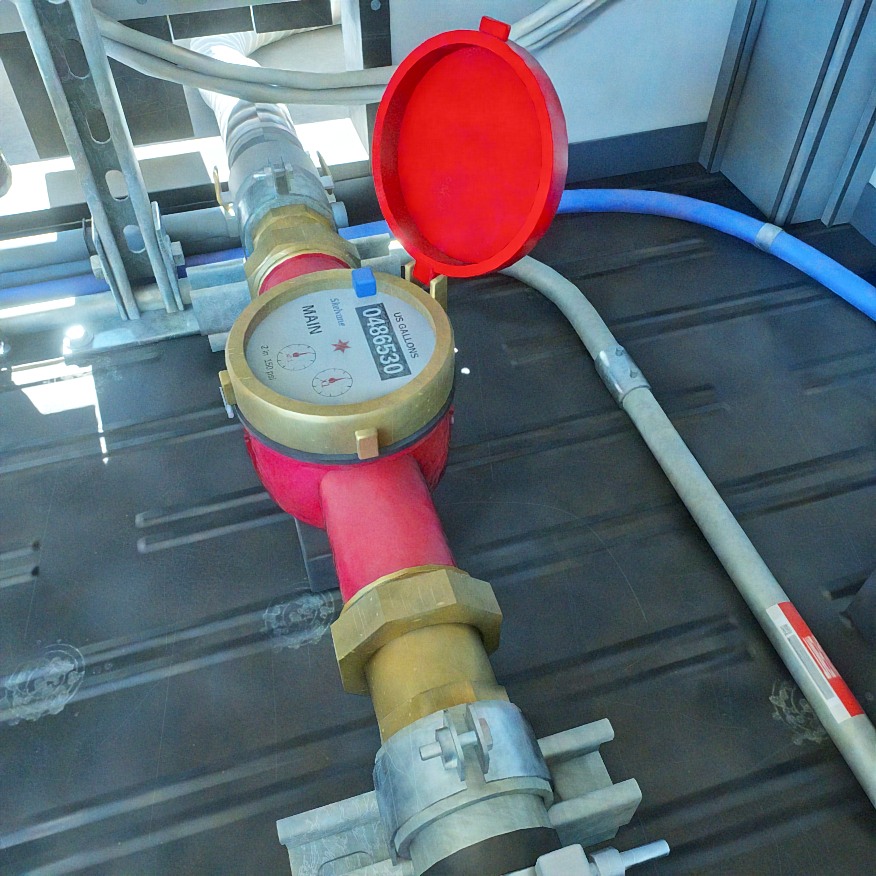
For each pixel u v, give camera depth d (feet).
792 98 2.485
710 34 2.632
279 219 1.994
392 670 1.236
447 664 1.222
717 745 1.558
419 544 1.358
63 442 2.057
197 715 1.592
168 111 2.521
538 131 1.391
